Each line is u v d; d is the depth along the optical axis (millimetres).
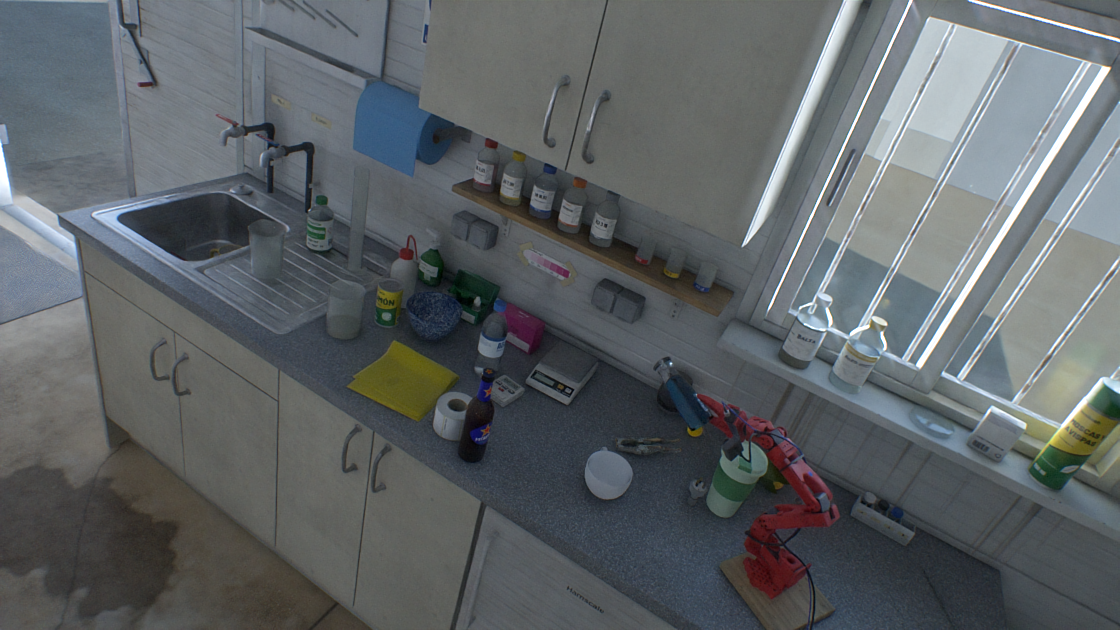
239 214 2141
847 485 1616
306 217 2123
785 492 1555
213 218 2156
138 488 2162
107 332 1978
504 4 1288
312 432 1632
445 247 1980
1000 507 1457
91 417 2358
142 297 1806
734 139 1165
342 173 2082
